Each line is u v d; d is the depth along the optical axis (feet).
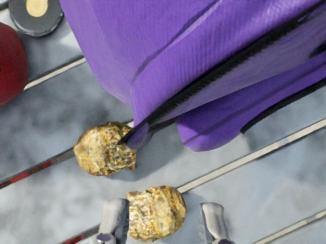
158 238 1.666
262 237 1.745
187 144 1.442
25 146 1.774
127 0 0.693
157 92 0.793
